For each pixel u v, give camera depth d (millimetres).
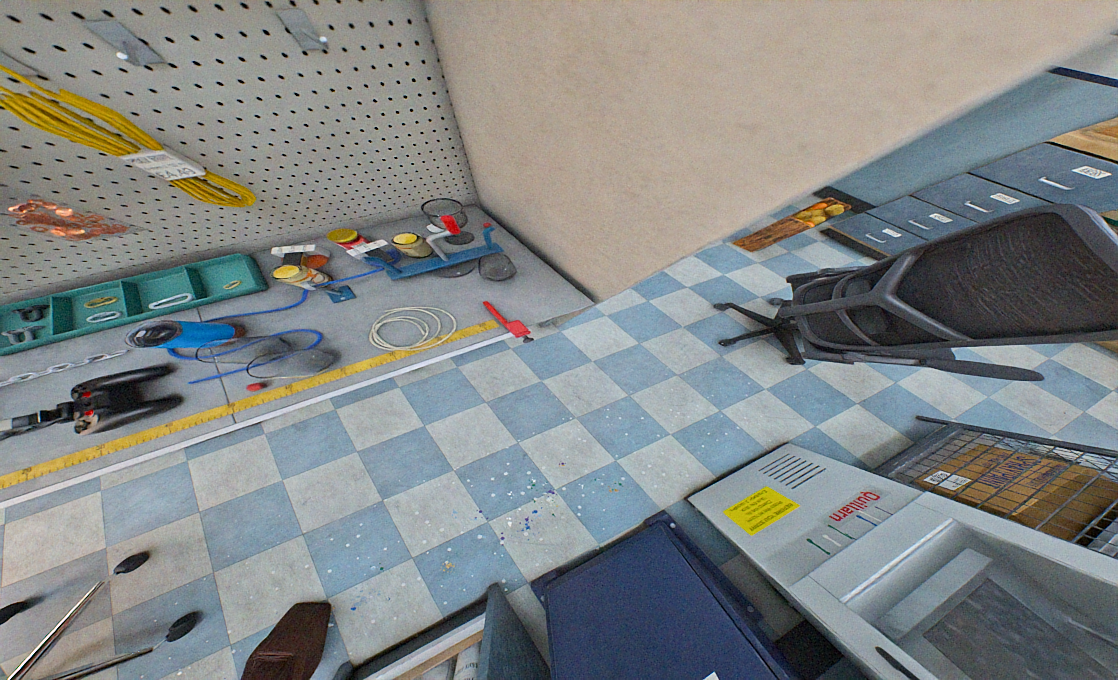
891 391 1259
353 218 652
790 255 1700
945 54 105
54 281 534
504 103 342
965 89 107
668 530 917
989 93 105
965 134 1379
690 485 1048
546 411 1179
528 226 606
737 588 880
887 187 1721
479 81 348
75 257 497
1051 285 473
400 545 937
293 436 1106
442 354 523
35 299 534
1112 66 1038
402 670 736
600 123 252
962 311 601
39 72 274
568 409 1185
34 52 261
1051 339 458
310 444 1092
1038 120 1216
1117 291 412
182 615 840
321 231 658
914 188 1639
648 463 1084
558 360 1302
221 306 567
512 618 831
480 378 1248
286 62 331
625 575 802
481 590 883
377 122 442
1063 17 86
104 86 299
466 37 306
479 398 1201
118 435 438
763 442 1133
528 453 1093
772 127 160
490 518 981
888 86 120
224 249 606
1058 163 1012
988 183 1157
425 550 932
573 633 698
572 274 616
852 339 868
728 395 1233
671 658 585
